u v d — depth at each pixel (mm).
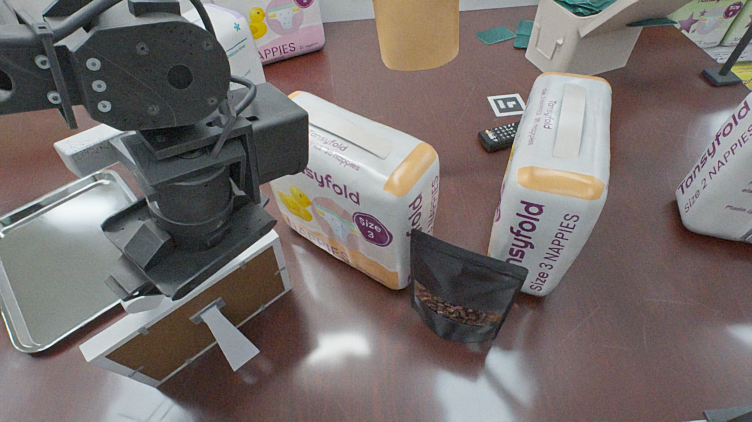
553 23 955
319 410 545
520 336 599
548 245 526
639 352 577
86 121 980
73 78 209
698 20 1531
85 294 672
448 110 952
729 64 954
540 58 1033
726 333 590
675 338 588
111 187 831
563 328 604
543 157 487
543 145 500
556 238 510
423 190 503
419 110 956
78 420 549
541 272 575
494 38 1150
